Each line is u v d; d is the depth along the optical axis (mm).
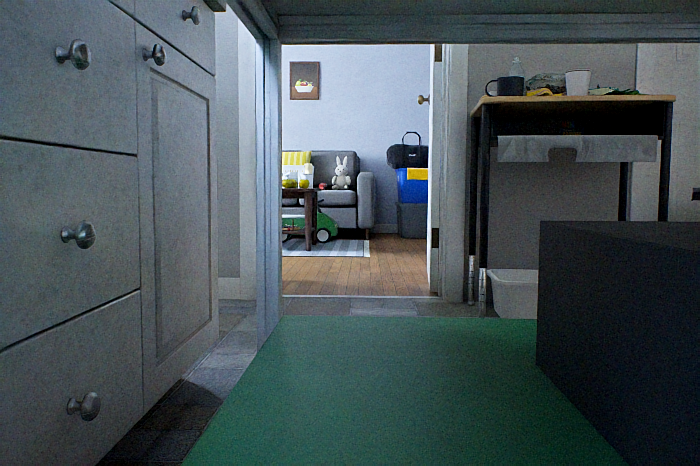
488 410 620
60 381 675
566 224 684
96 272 764
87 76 735
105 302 793
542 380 718
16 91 586
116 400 828
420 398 654
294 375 732
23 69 598
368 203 5024
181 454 1016
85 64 665
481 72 2316
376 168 5886
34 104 618
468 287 2328
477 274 2379
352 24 992
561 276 676
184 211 1133
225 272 2412
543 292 746
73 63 657
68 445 695
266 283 1039
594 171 2332
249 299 2402
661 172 1862
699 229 612
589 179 2335
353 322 1019
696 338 396
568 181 2338
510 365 777
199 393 1314
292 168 5122
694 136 2403
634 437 487
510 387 692
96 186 762
